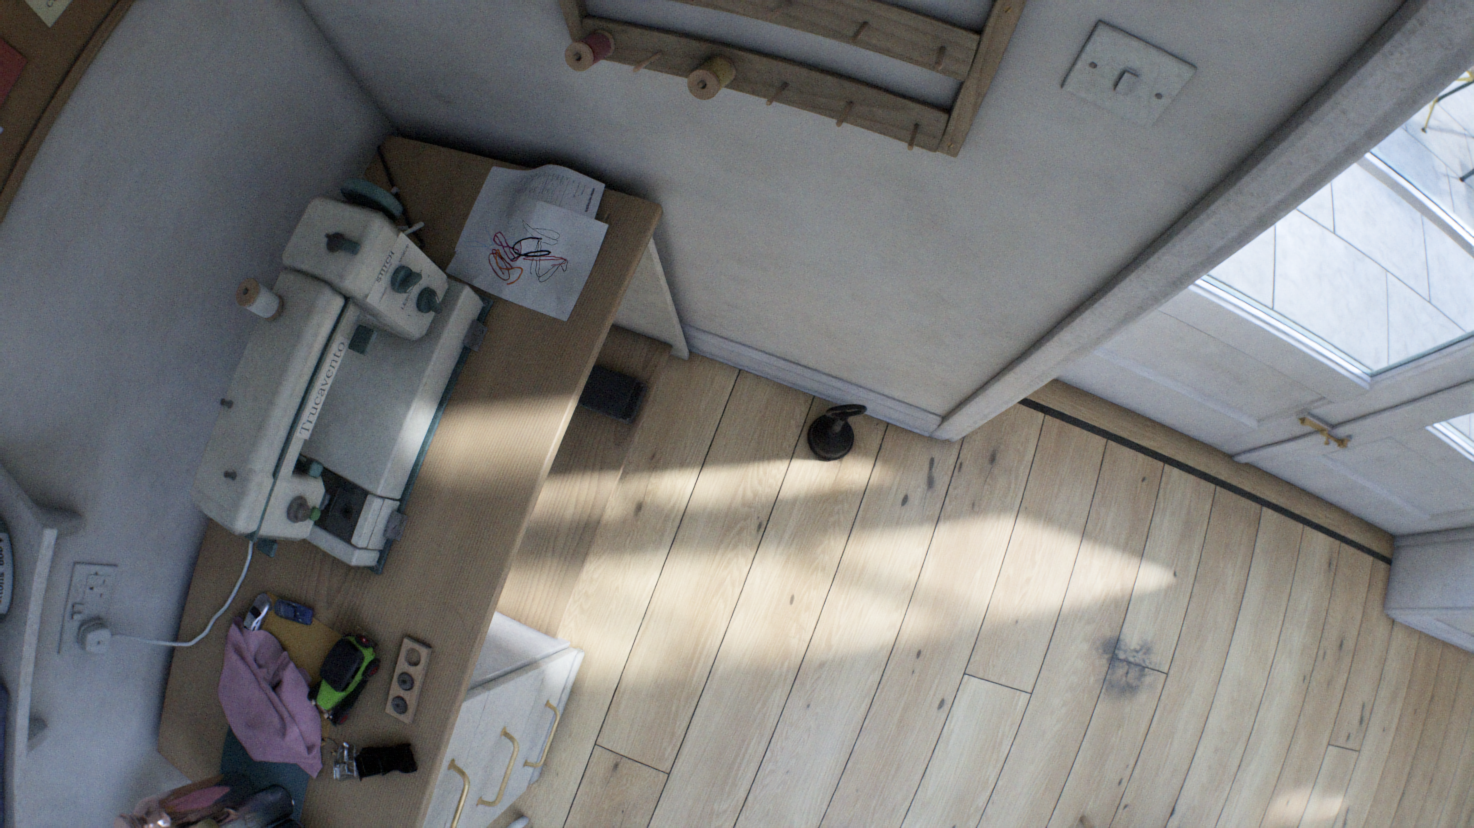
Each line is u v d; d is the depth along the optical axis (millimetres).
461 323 848
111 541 672
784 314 1270
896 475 1600
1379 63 270
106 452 640
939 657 1507
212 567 833
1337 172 382
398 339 820
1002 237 746
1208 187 505
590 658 1528
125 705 720
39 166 422
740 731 1485
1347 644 1443
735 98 685
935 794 1436
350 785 766
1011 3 411
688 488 1606
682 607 1549
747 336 1481
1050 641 1504
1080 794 1415
